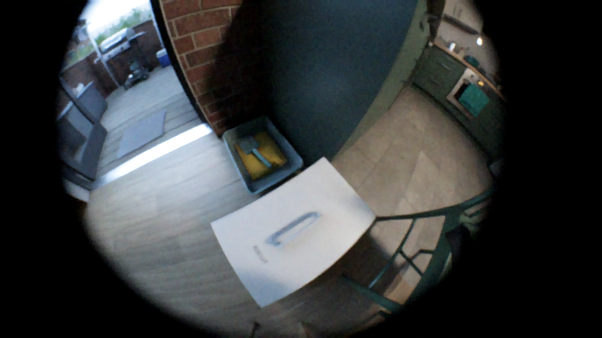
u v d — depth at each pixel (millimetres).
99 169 479
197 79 519
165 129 877
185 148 776
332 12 233
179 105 1092
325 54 319
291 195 376
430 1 118
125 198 433
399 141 857
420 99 1386
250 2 409
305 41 356
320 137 509
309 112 506
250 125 843
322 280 313
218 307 180
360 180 666
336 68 311
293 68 471
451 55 765
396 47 163
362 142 858
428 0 105
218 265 345
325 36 289
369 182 651
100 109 930
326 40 293
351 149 819
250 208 342
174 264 287
